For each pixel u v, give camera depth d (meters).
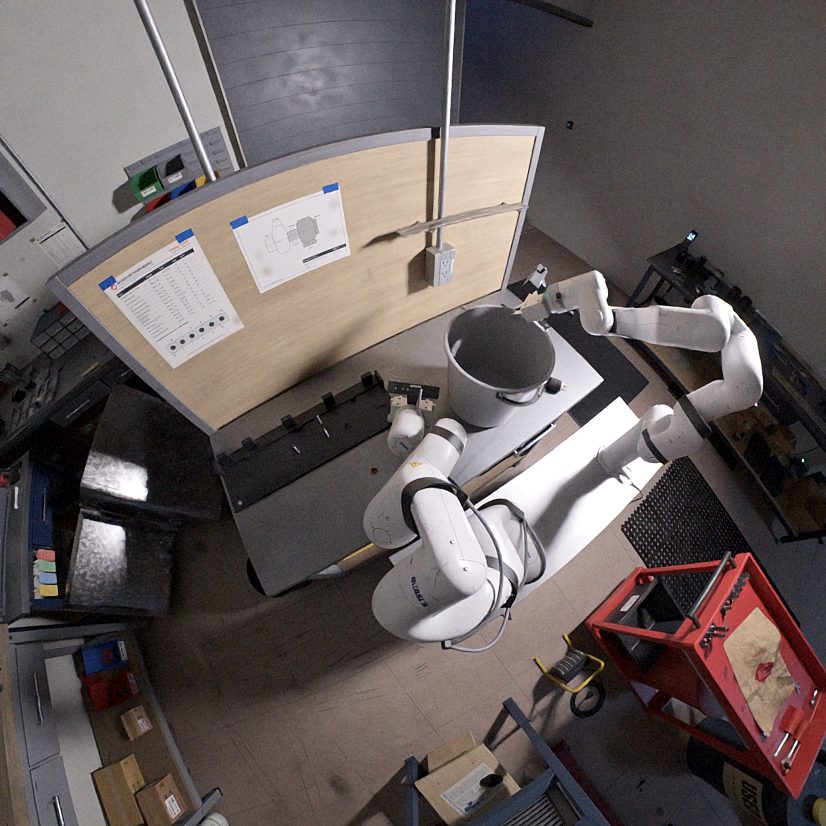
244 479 0.795
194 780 0.819
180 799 0.654
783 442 1.340
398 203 0.634
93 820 0.478
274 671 1.200
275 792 0.844
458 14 0.935
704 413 0.511
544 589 1.396
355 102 1.230
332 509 0.766
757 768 0.360
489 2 1.463
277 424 0.885
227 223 0.461
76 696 0.807
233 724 1.022
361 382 0.939
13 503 0.805
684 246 1.646
